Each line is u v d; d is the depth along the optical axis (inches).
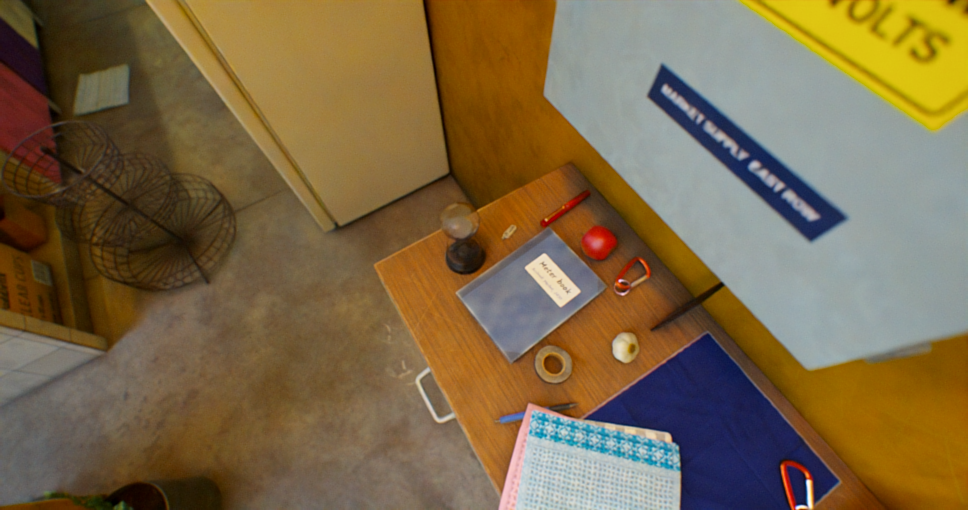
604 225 31.43
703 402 25.52
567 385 26.25
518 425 25.26
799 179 12.23
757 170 13.30
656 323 27.93
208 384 57.49
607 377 26.42
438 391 56.40
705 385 25.94
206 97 82.74
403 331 60.27
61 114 81.50
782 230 13.61
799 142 11.72
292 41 39.82
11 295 53.32
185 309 62.55
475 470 52.01
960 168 8.98
